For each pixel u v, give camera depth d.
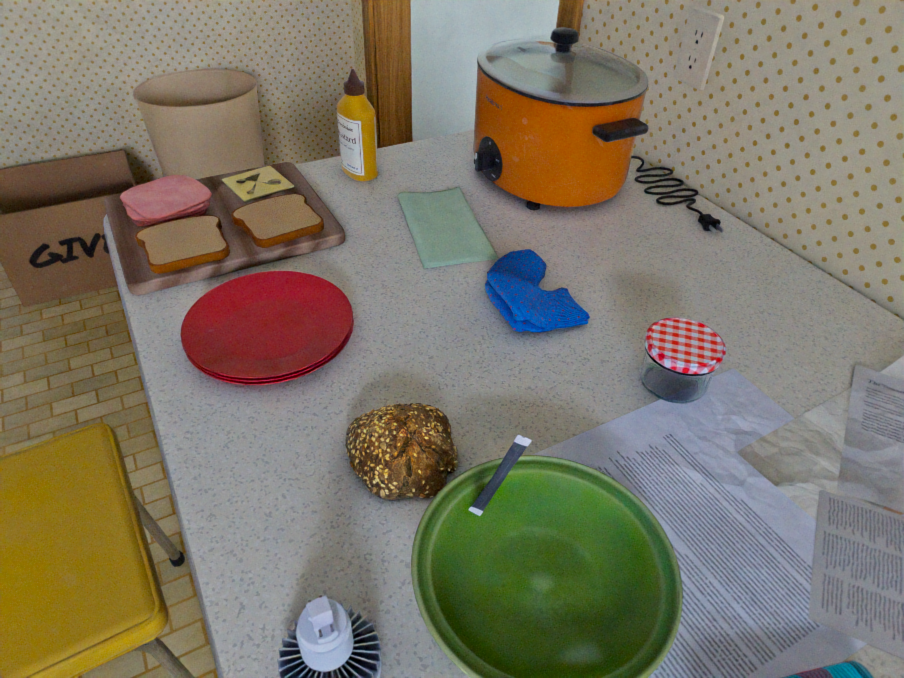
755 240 0.994
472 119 2.800
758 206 1.039
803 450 0.681
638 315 0.845
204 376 0.737
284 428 0.683
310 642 0.441
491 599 0.533
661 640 0.484
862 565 0.579
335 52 2.349
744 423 0.708
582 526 0.582
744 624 0.538
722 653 0.520
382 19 2.149
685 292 0.887
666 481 0.646
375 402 0.715
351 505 0.614
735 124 1.032
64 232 1.911
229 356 0.736
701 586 0.562
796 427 0.705
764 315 0.853
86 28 1.951
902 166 0.830
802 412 0.723
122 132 2.169
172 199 0.957
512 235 0.983
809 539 0.601
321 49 2.319
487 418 0.702
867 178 0.874
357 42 2.324
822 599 0.556
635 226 1.014
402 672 0.501
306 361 0.726
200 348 0.738
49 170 2.071
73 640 0.806
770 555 0.587
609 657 0.486
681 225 1.020
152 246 0.876
